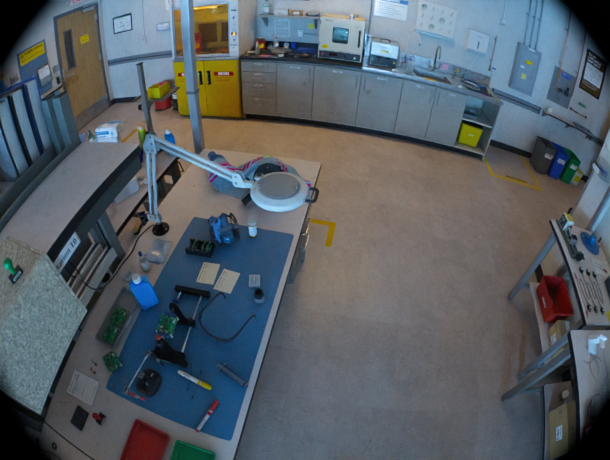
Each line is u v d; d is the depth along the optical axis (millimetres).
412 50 3450
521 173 3601
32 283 489
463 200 3038
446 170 3417
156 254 1325
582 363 923
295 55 3379
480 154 3679
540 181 3528
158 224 1398
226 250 1364
